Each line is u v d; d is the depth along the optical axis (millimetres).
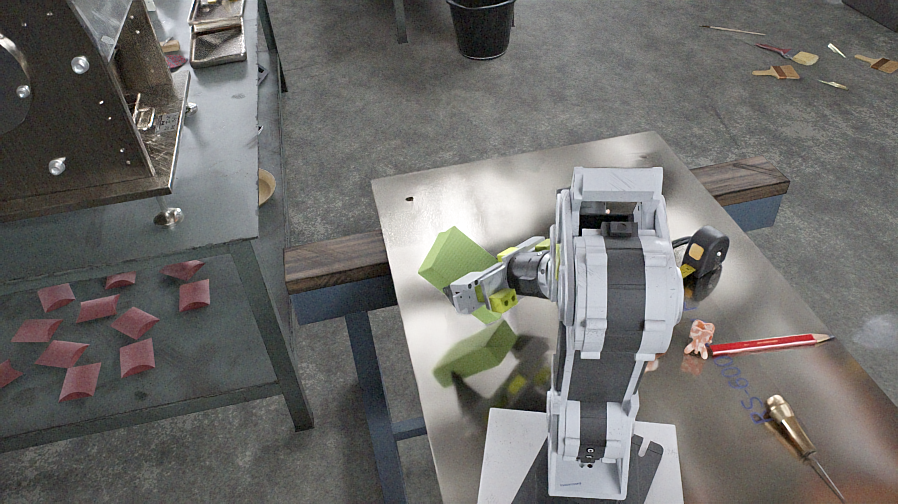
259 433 1629
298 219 2256
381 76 3003
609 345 460
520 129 2599
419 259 1100
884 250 1977
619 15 3346
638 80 2836
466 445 835
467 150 2511
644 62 2954
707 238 1002
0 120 1078
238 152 1424
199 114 1558
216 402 1506
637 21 3280
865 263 1941
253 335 1619
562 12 3415
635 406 606
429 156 2496
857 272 1916
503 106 2740
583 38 3173
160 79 1476
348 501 1483
